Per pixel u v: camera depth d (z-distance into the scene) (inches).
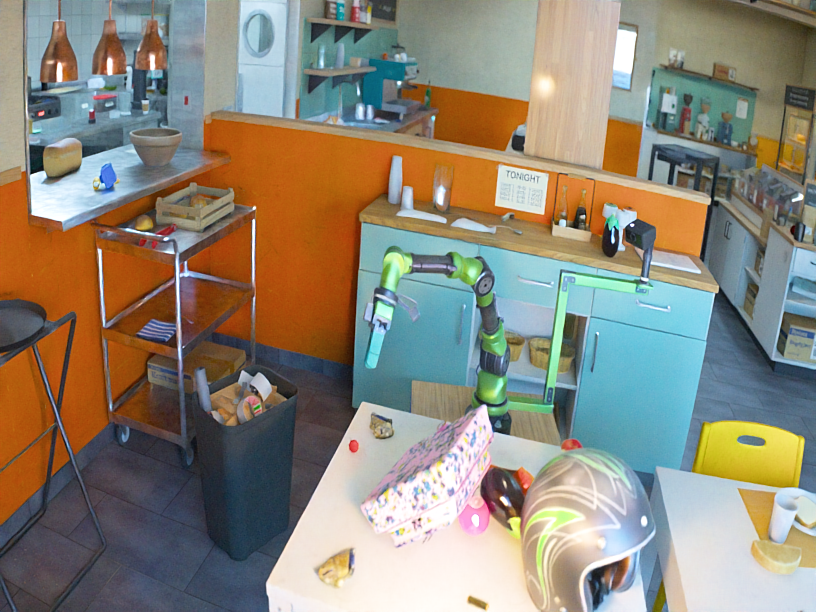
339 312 141.75
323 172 134.60
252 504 90.10
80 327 99.45
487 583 49.29
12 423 83.74
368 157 131.82
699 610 47.75
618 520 42.00
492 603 47.43
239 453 85.49
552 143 127.87
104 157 120.54
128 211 110.14
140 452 110.05
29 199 82.80
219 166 139.21
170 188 123.90
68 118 186.05
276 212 139.05
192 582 85.92
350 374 144.64
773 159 417.50
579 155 127.36
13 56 75.36
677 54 415.97
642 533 42.34
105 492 98.66
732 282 218.48
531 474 63.20
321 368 145.83
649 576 67.87
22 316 74.31
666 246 123.55
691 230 121.69
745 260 209.61
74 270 96.28
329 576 47.11
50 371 92.31
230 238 142.96
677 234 122.50
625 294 110.34
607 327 112.46
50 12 249.62
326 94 210.93
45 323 74.22
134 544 89.92
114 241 97.53
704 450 73.83
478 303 74.28
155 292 119.53
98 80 277.60
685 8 406.96
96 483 100.11
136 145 113.85
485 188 128.46
